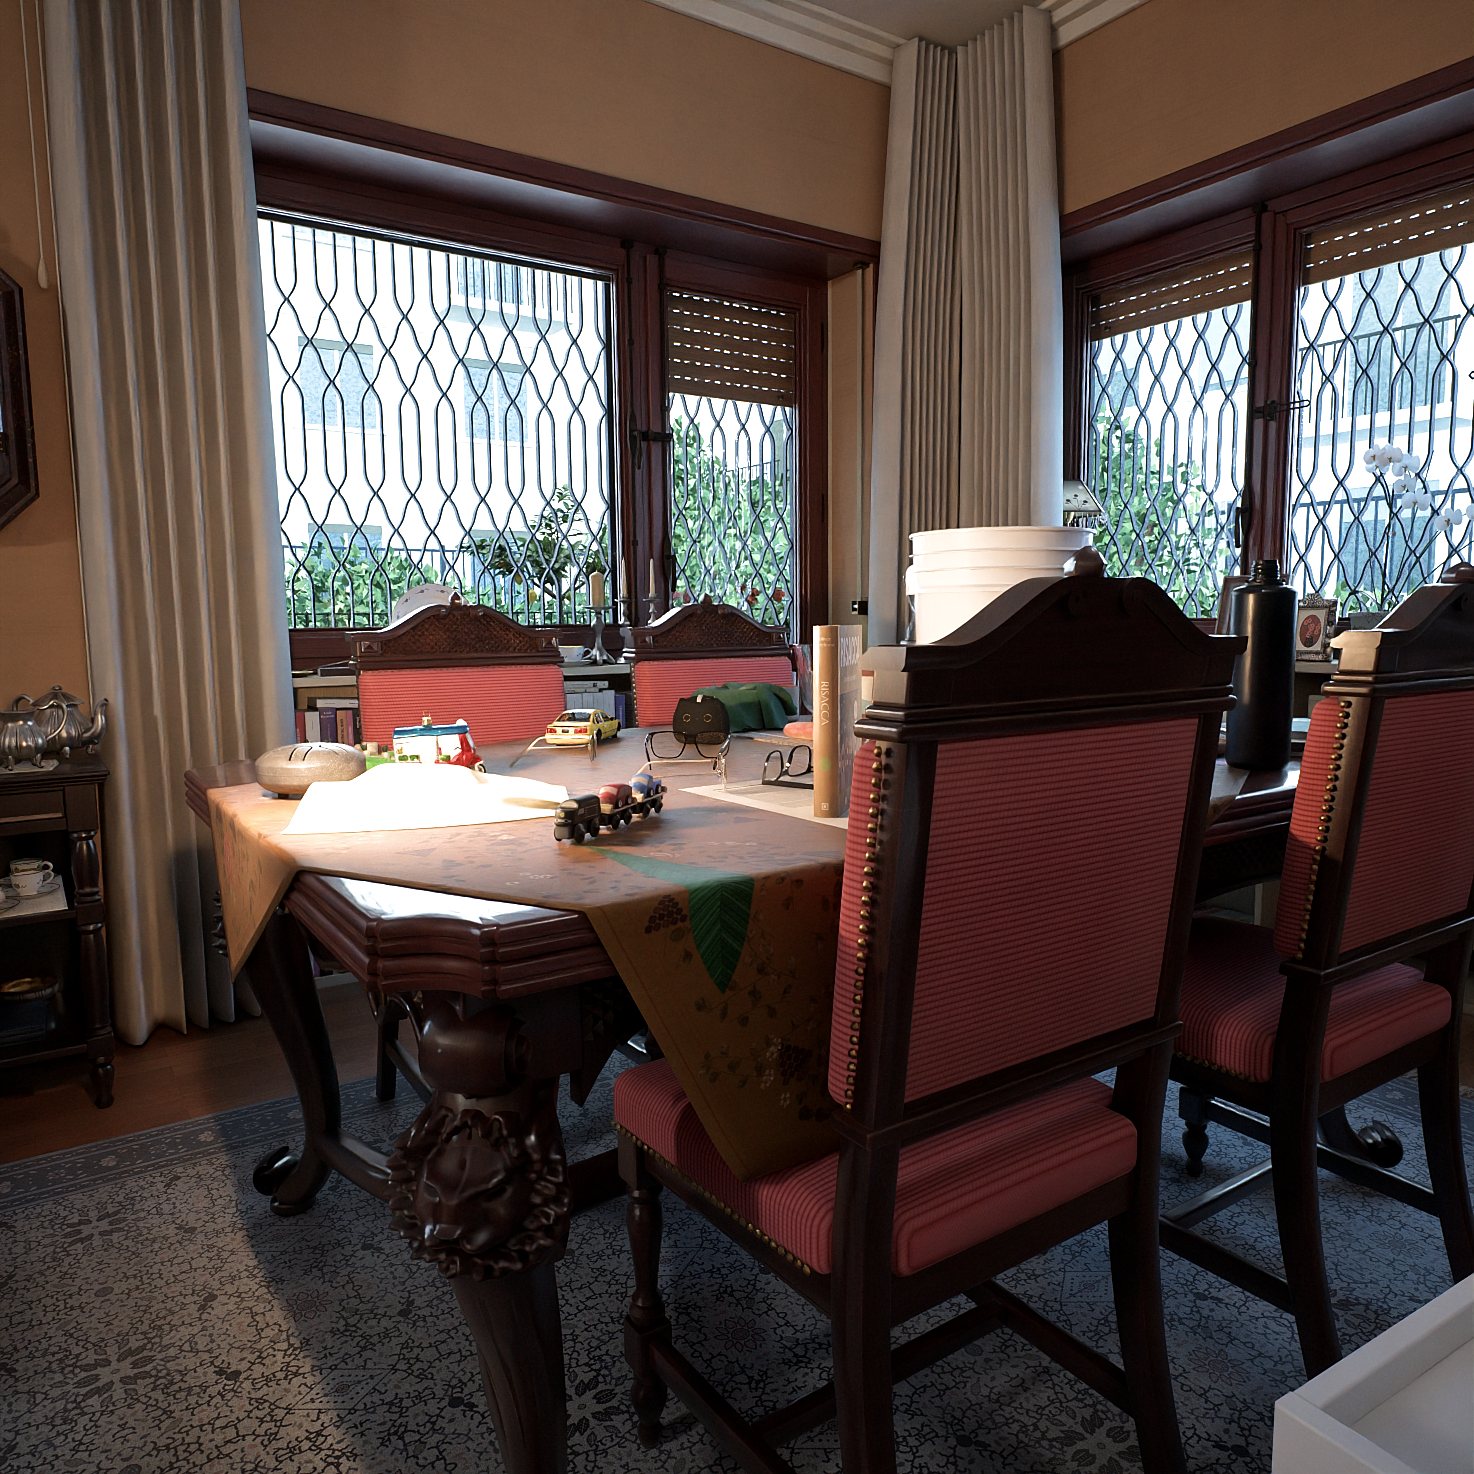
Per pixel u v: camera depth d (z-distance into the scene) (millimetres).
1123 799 1017
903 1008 901
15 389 2383
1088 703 951
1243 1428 1345
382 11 2803
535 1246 909
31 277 2435
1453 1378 607
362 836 1188
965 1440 1330
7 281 2375
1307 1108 1339
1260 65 2975
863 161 3717
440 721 2195
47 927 2529
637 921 901
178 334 2517
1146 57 3260
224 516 2597
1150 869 1068
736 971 965
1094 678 956
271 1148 2084
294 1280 1666
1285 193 3187
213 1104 2287
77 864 2202
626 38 3189
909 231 3704
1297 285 3215
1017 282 3588
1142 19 3262
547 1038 951
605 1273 1676
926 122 3659
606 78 3164
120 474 2535
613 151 3197
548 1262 955
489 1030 900
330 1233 1793
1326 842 1289
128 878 2524
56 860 2528
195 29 2448
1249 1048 1379
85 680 2561
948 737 859
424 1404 1400
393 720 2151
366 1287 1647
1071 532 1671
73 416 2458
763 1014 986
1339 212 3085
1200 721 1064
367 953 863
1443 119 2716
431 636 2245
